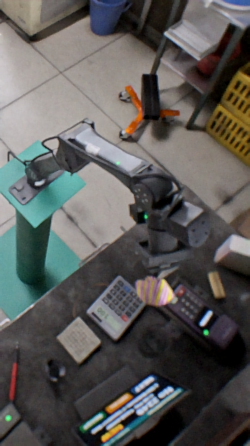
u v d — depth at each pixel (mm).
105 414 1077
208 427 955
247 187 2484
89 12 3262
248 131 2413
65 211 2438
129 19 3162
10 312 2155
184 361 1204
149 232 987
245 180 2507
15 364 1202
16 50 3082
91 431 1041
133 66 2976
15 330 1257
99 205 2451
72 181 1508
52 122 2753
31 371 1201
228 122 2611
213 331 1181
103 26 3045
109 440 977
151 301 1114
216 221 1411
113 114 2773
